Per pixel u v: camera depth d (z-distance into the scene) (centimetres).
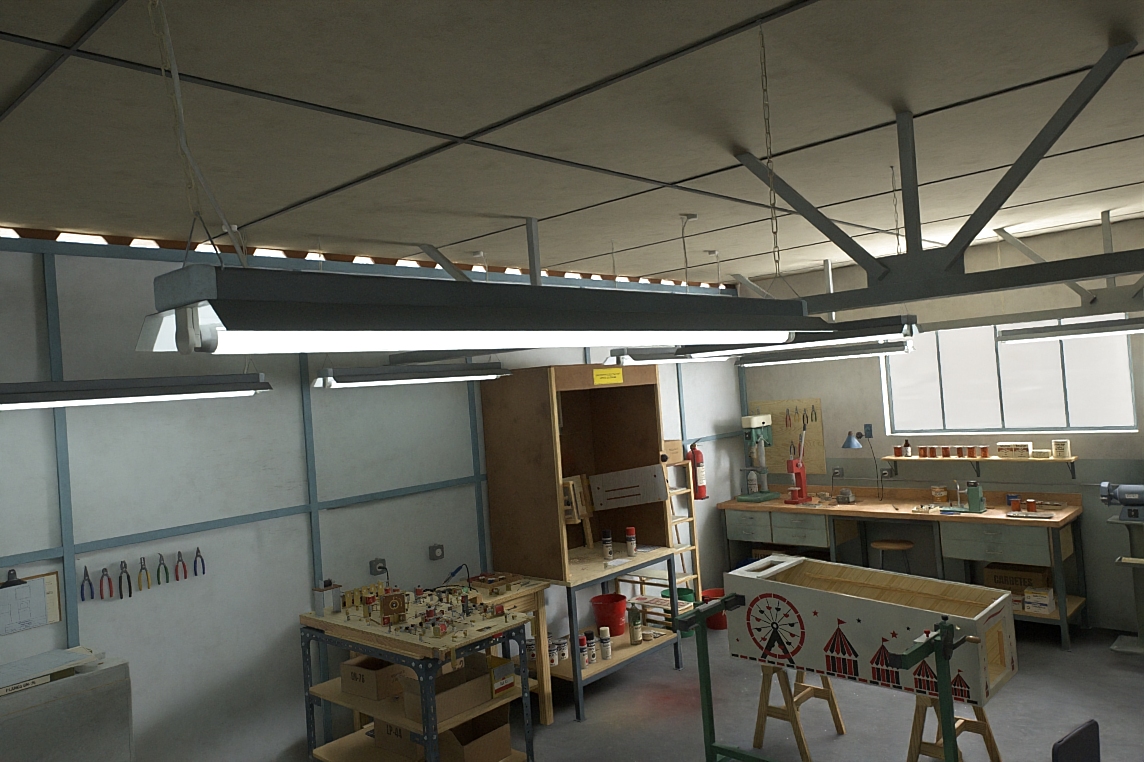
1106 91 295.4
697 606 439.4
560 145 307.2
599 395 638.2
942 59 250.8
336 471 484.1
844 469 751.1
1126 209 551.6
